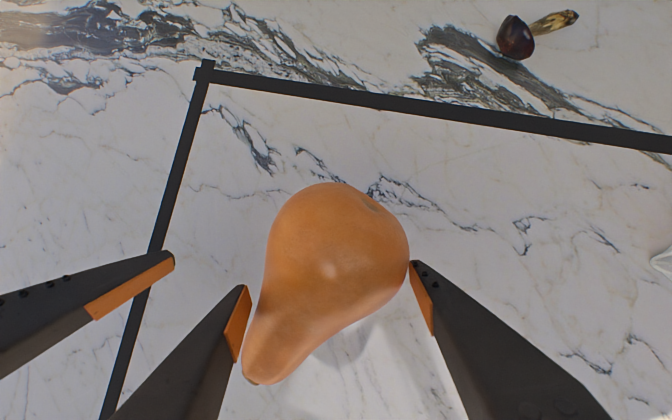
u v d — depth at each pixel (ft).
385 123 0.919
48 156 1.108
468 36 0.906
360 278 0.424
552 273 0.806
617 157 0.809
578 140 0.828
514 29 0.783
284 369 0.546
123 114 1.074
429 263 0.858
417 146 0.897
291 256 0.441
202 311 0.952
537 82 0.861
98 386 0.984
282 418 0.880
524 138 0.851
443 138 0.887
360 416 0.846
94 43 1.127
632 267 0.778
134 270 0.459
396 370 0.843
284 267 0.450
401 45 0.936
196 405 0.336
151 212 1.017
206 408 0.355
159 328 0.970
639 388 0.749
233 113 1.005
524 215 0.831
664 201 0.781
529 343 0.335
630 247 0.783
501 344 0.338
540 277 0.809
